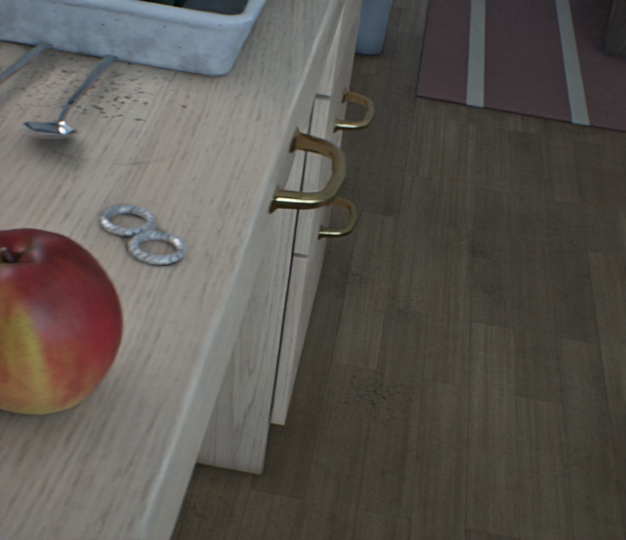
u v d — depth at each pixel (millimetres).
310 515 1550
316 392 1772
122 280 567
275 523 1530
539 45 3145
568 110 2798
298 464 1631
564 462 1710
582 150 2629
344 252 2125
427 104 2732
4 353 441
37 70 757
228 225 624
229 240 611
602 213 2385
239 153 696
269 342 1498
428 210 2299
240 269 605
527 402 1819
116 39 773
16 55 772
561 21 3333
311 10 916
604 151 2640
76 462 457
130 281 568
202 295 566
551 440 1748
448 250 2179
